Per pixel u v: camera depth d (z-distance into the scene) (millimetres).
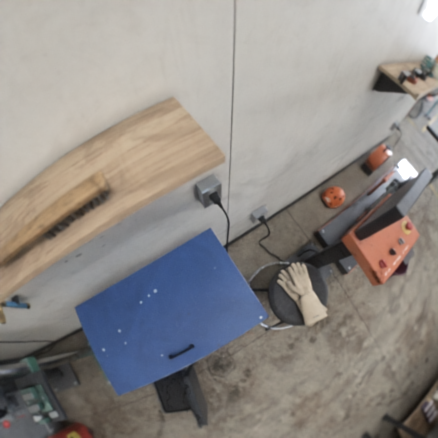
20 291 544
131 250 820
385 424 1006
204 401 1149
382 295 1539
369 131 1373
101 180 245
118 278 997
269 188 1140
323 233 1687
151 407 1279
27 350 1185
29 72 170
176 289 831
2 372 459
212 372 1404
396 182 1845
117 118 333
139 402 1293
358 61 521
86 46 196
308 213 1865
